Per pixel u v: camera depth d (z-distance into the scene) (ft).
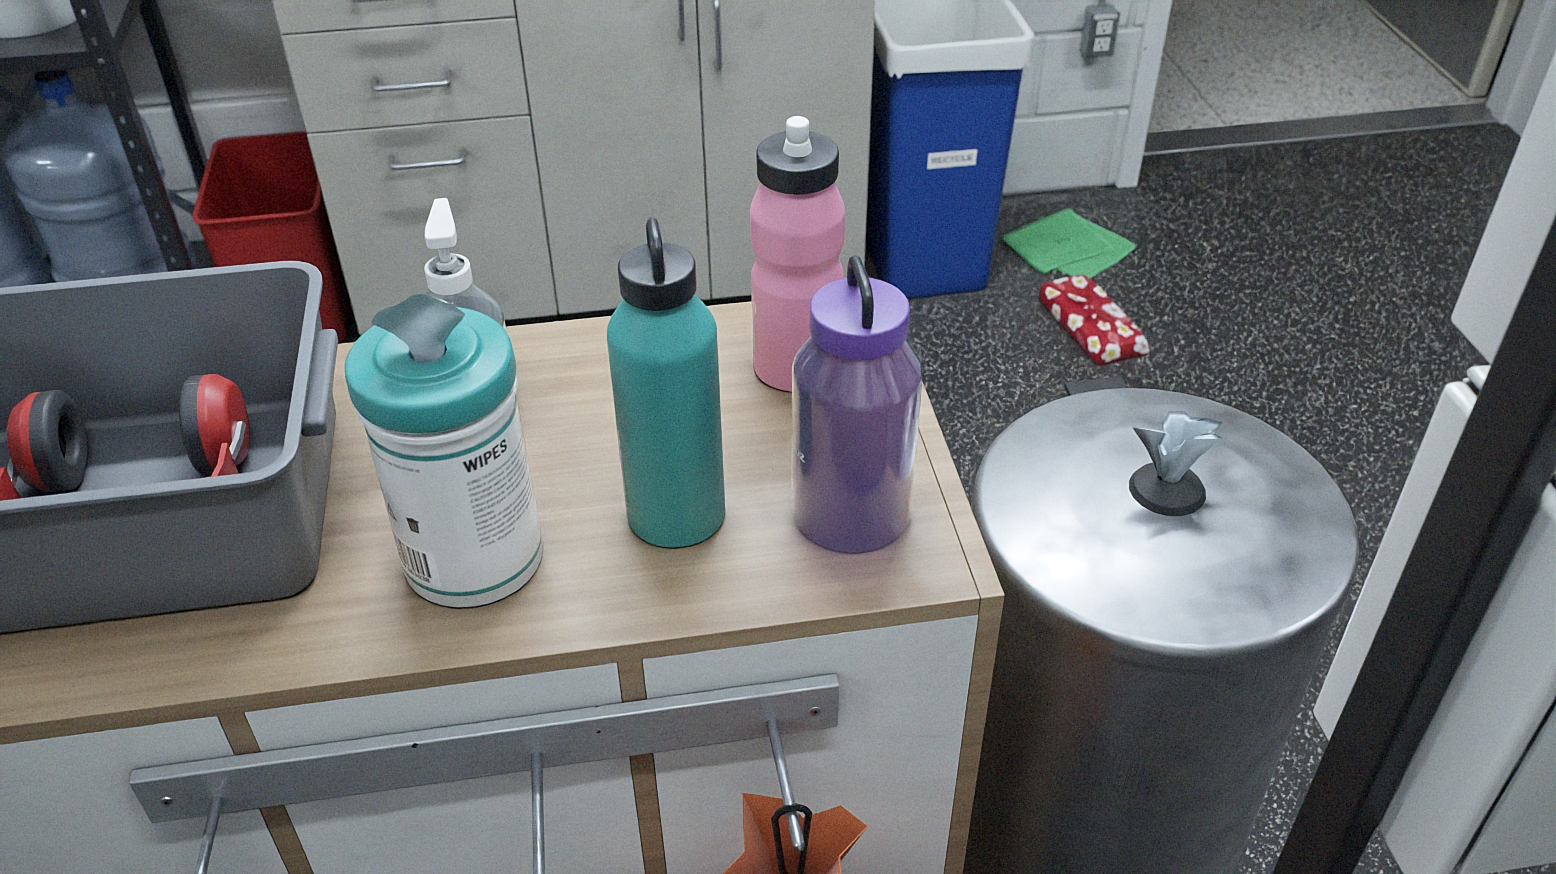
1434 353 9.356
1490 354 2.251
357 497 3.436
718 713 3.229
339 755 3.101
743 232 9.051
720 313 4.006
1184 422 3.844
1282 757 6.912
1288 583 3.743
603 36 8.003
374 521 3.373
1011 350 9.406
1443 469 2.415
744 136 8.586
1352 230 10.494
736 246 9.115
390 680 3.024
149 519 2.916
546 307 9.183
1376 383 9.119
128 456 3.535
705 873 3.751
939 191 9.254
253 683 3.001
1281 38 12.947
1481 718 2.389
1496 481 2.153
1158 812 4.107
